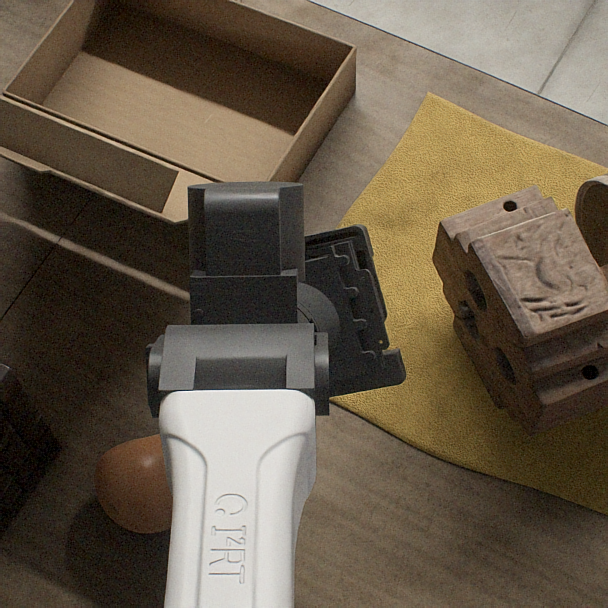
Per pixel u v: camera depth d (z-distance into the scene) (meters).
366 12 2.196
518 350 0.871
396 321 1.016
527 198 0.929
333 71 1.081
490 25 2.184
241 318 0.689
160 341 0.677
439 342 1.009
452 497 0.963
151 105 1.091
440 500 0.963
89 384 1.001
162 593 0.938
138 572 0.945
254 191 0.687
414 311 1.019
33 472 0.947
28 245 1.046
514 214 0.906
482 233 0.901
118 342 1.014
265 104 1.089
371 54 1.110
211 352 0.636
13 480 0.915
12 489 0.921
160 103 1.091
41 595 0.938
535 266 0.869
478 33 2.177
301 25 1.044
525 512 0.958
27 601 0.936
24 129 0.861
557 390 0.874
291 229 0.707
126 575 0.944
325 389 0.644
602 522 0.954
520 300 0.860
